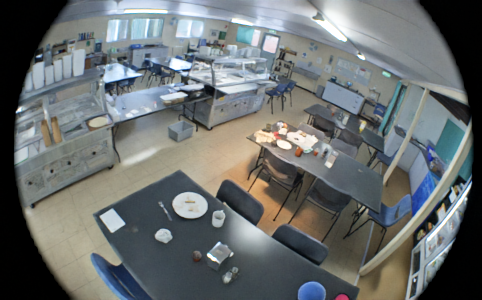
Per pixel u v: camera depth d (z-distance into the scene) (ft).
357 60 22.376
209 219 4.679
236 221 4.798
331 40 14.368
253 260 3.961
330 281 3.642
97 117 6.437
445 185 3.453
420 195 9.322
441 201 6.419
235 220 4.818
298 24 10.542
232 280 3.427
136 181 8.162
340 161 8.271
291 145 8.501
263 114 17.112
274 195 9.362
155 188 5.068
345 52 22.960
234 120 15.027
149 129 11.788
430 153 11.349
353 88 24.160
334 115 13.569
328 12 4.405
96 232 5.506
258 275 3.660
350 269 6.317
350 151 9.359
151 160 9.541
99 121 6.134
